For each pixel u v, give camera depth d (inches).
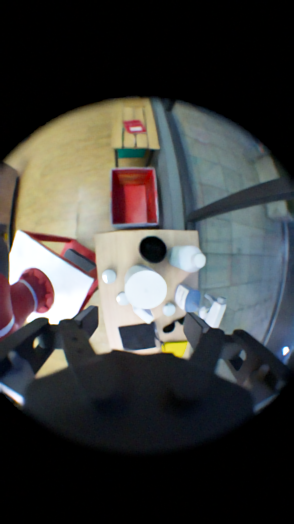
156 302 12.92
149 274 12.00
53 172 34.79
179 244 17.08
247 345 2.01
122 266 16.79
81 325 3.18
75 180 37.67
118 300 16.84
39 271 16.38
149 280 12.18
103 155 36.41
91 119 28.24
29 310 12.70
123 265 16.78
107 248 16.07
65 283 17.73
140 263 16.99
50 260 16.69
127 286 12.40
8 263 6.27
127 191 37.49
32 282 14.78
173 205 28.04
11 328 6.40
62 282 17.63
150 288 12.44
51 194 37.35
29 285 13.92
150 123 21.36
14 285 11.63
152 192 33.18
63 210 39.88
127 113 19.01
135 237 16.21
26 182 32.94
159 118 20.20
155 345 20.02
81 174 37.41
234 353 2.50
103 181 39.51
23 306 11.50
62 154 32.91
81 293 18.36
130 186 37.18
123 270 16.91
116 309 17.92
